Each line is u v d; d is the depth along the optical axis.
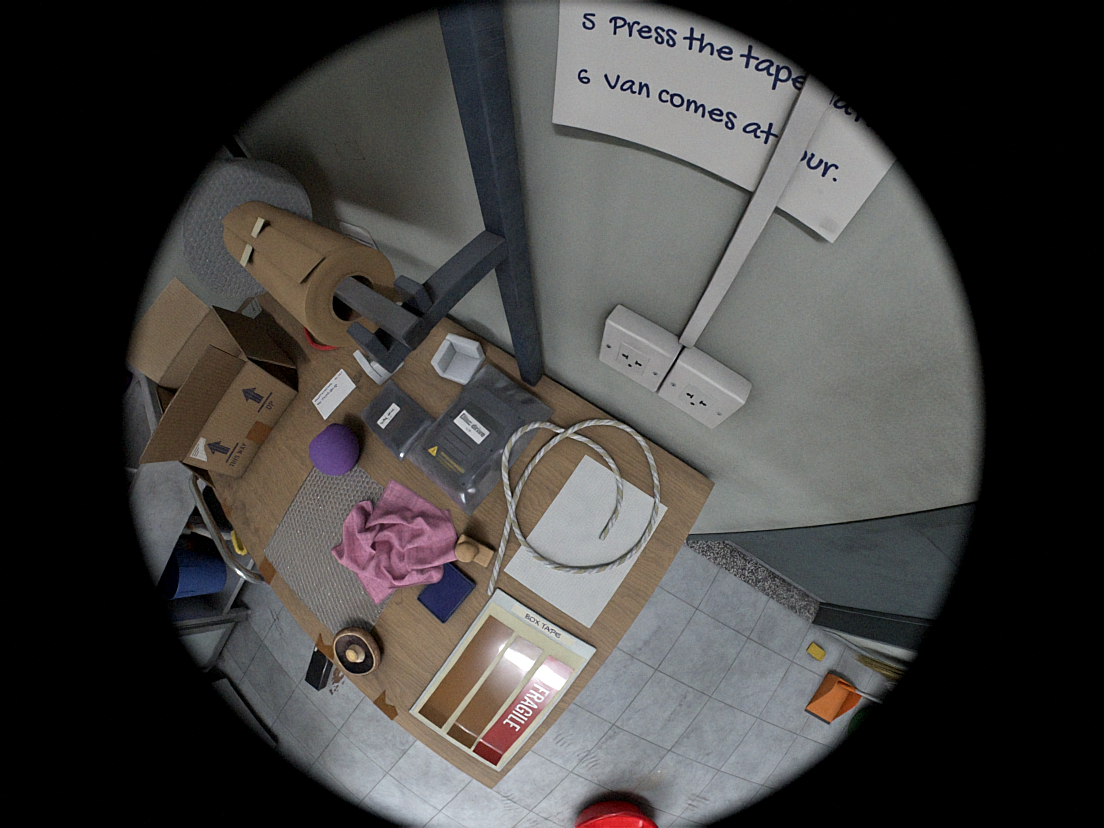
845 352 0.196
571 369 0.546
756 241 0.182
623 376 0.461
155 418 0.530
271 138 0.383
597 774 0.869
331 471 0.490
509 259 0.303
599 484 0.530
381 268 0.271
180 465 0.591
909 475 0.220
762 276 0.202
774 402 0.300
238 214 0.276
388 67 0.184
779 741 0.846
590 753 0.910
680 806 0.775
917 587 0.474
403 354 0.251
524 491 0.530
